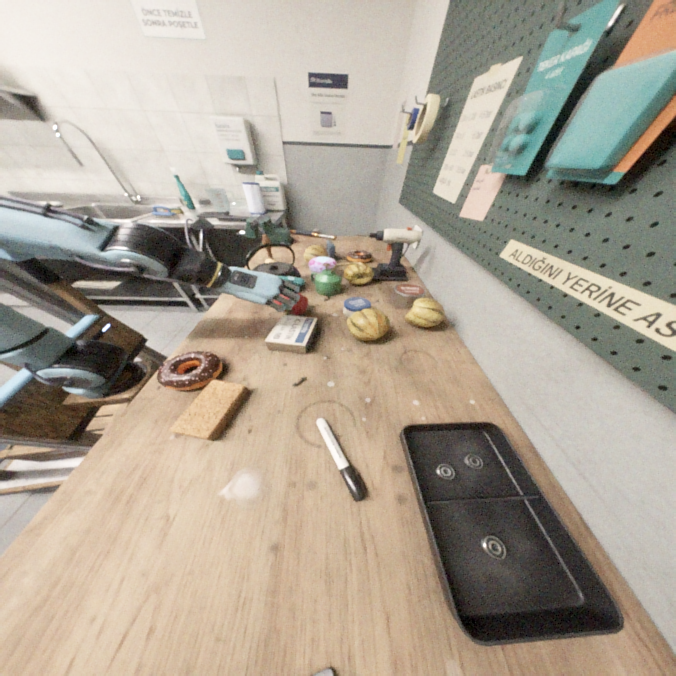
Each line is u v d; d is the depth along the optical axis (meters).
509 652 0.192
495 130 0.410
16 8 0.972
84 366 0.478
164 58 1.085
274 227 1.003
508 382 0.389
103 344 0.533
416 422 0.358
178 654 0.187
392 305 0.641
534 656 0.191
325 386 0.408
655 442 0.212
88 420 0.586
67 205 1.530
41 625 0.196
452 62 0.576
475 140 0.467
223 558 0.231
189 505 0.265
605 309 0.235
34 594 0.209
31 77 1.132
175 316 1.859
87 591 0.212
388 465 0.307
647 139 0.187
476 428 0.347
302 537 0.246
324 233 1.836
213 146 1.361
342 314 0.597
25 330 0.409
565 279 0.276
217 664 0.184
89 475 0.286
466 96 0.507
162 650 0.188
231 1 0.957
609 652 0.194
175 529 0.248
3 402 0.450
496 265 0.396
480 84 0.457
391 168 1.287
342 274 0.800
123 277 1.985
